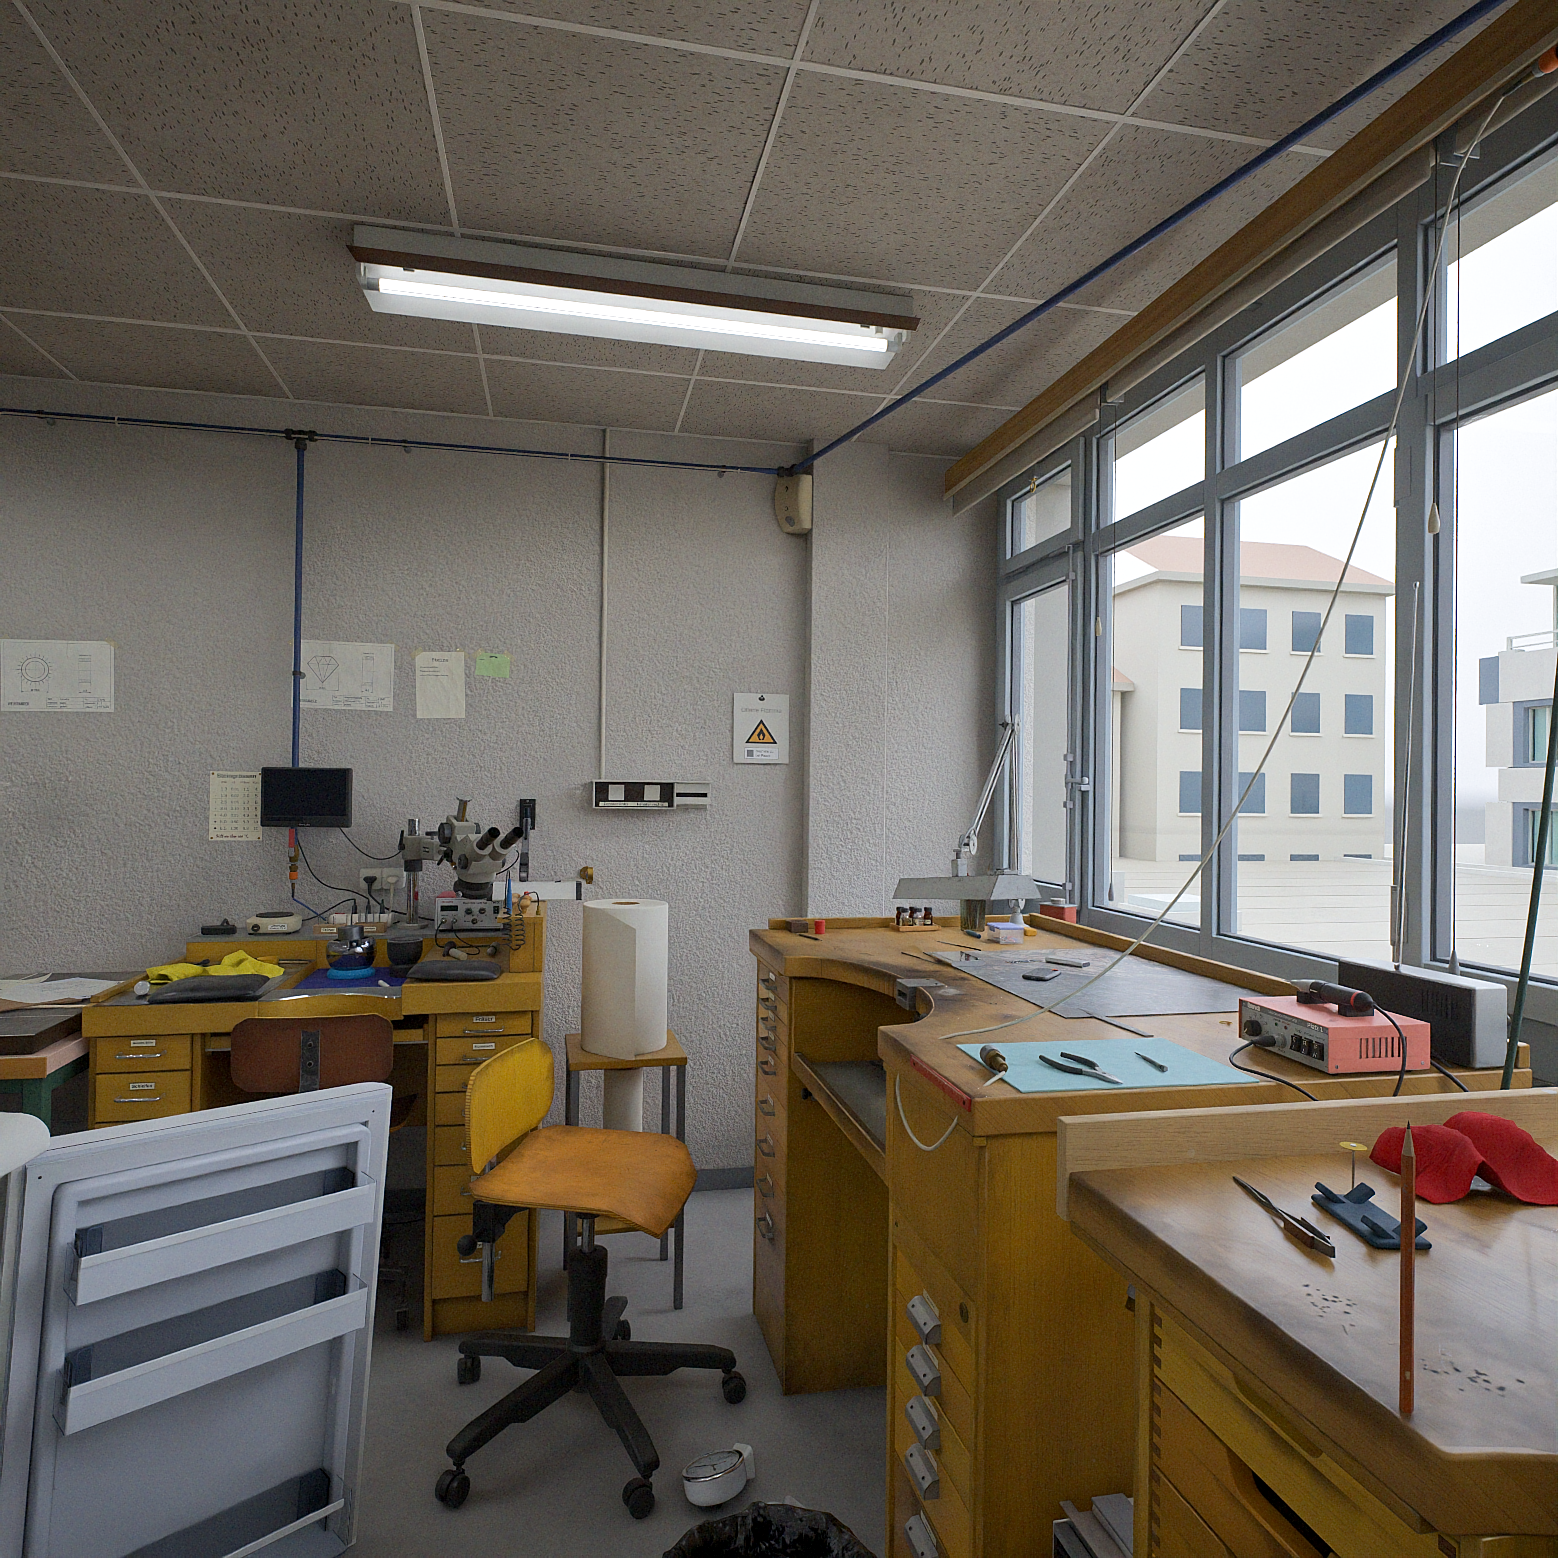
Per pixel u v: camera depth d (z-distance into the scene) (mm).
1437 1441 554
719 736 3316
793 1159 2187
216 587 3003
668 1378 2241
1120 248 2134
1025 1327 1180
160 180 1938
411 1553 1721
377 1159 1726
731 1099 3317
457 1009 2334
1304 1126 998
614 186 1939
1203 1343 745
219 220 2072
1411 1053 1284
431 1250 2376
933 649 3473
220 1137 1531
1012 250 2145
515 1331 2426
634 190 1951
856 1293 2214
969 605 3502
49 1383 1358
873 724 3343
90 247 2186
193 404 2993
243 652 3017
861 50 1575
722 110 1718
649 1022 2570
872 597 3345
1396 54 1567
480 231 2098
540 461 3201
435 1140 2366
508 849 2607
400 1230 2968
